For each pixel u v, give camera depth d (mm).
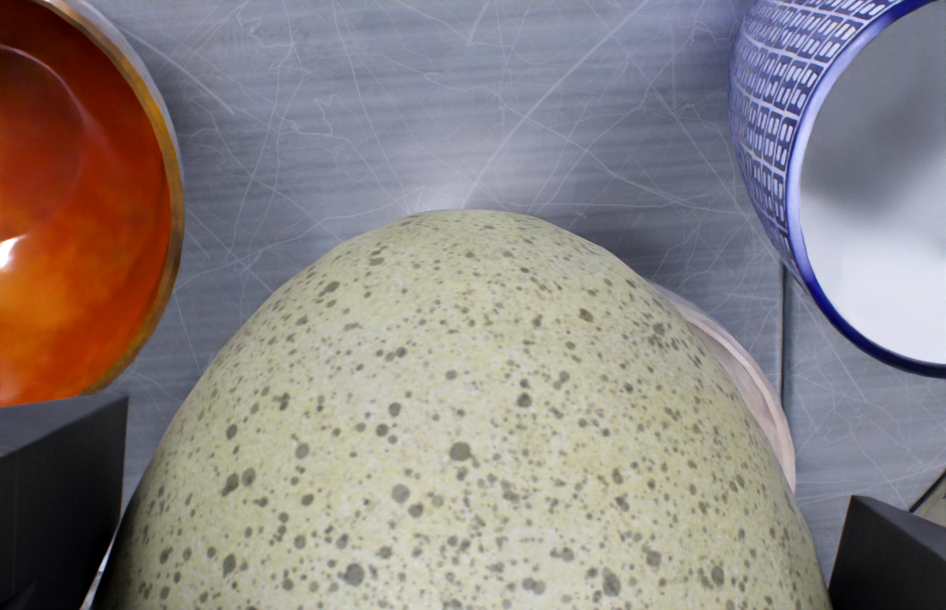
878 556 111
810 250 377
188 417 106
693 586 96
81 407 108
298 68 417
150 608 99
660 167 436
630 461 97
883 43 422
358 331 99
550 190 435
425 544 92
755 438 108
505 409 96
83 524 109
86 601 467
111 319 392
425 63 420
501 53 421
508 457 94
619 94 428
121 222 406
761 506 103
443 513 93
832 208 405
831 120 429
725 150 436
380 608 92
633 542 95
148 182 399
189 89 416
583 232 441
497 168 432
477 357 97
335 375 98
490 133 428
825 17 323
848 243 391
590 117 429
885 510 113
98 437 109
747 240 446
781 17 347
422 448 94
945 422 473
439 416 95
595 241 442
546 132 429
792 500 111
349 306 101
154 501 104
